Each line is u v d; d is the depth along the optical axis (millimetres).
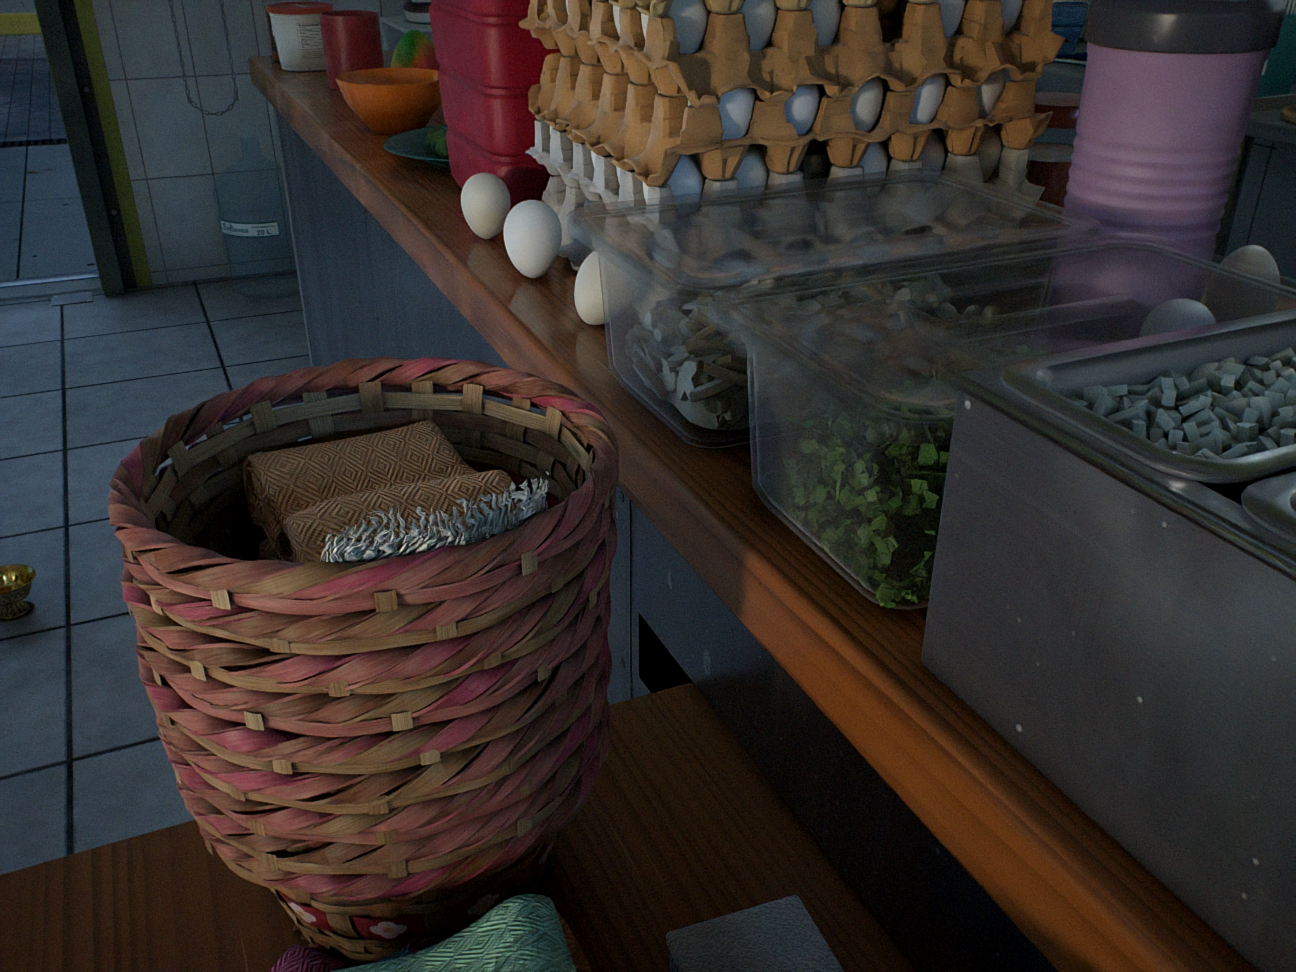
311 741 422
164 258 3868
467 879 469
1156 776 353
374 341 1527
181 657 423
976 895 473
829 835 583
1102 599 359
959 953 493
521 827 474
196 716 435
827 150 793
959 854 424
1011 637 403
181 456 499
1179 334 428
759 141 740
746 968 498
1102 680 366
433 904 492
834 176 799
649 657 897
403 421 565
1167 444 371
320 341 2025
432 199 1115
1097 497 353
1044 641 388
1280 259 2790
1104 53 680
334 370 553
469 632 415
